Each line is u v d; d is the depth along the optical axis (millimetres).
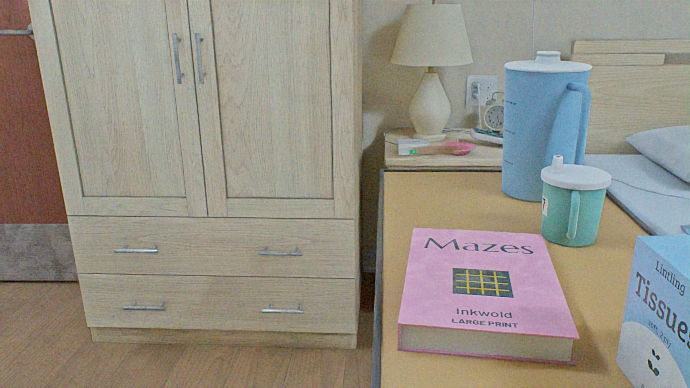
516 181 932
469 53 1934
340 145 1682
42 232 2324
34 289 2352
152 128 1711
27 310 2195
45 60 1658
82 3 1606
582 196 735
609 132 2084
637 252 485
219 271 1845
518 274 629
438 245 703
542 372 516
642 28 2083
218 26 1602
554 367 522
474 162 1821
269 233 1789
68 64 1665
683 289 419
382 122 2259
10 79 2126
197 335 1953
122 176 1768
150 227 1810
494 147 1946
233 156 1723
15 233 2329
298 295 1854
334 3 1554
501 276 625
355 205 1796
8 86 2135
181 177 1756
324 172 1720
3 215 2306
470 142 2014
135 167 1755
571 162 916
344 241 1781
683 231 1391
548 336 518
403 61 1914
